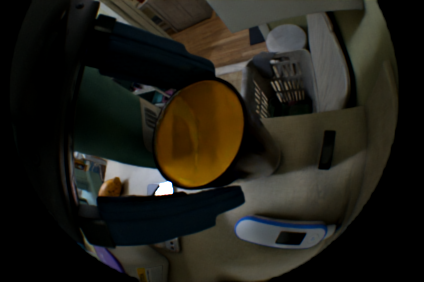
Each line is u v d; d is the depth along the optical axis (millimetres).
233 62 1581
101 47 68
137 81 91
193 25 2436
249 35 1595
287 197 146
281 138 188
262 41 1461
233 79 1487
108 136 93
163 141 99
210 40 1976
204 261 141
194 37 2237
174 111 105
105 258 88
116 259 88
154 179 282
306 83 782
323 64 347
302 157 159
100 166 2395
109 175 392
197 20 2350
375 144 73
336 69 231
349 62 206
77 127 75
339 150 130
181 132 94
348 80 182
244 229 135
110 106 104
